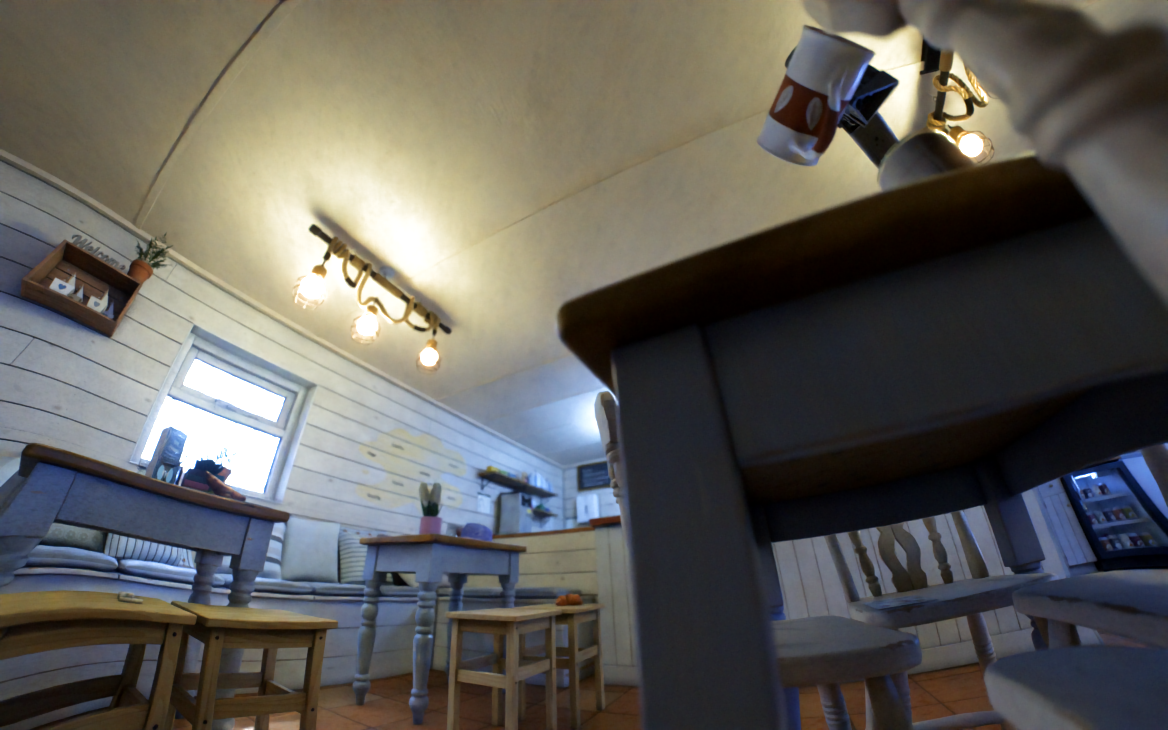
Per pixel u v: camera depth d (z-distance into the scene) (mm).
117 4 800
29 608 383
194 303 1839
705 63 1272
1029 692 162
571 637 1425
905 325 203
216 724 765
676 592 195
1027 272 174
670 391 251
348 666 1744
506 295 2355
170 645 535
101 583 946
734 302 250
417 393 3331
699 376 246
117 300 1438
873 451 599
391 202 1716
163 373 1628
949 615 540
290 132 1347
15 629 373
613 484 638
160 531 815
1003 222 179
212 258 1836
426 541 1565
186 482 1063
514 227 1904
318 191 1610
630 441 249
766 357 237
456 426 3738
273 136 1344
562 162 1619
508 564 2013
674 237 2029
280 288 2115
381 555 1696
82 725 400
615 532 2235
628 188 1753
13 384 1024
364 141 1441
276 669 1428
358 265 1904
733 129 1500
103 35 850
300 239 1830
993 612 1242
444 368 3046
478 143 1512
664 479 227
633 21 1144
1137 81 66
